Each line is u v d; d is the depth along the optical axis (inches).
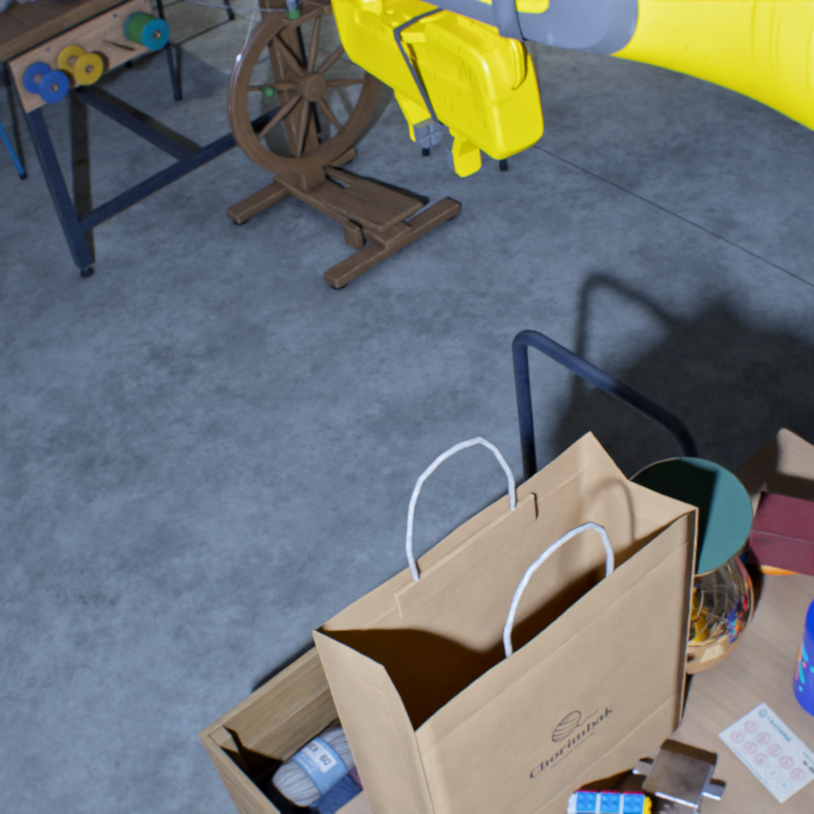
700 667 40.37
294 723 71.17
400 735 32.38
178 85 157.32
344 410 107.55
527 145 29.32
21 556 99.83
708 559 36.70
